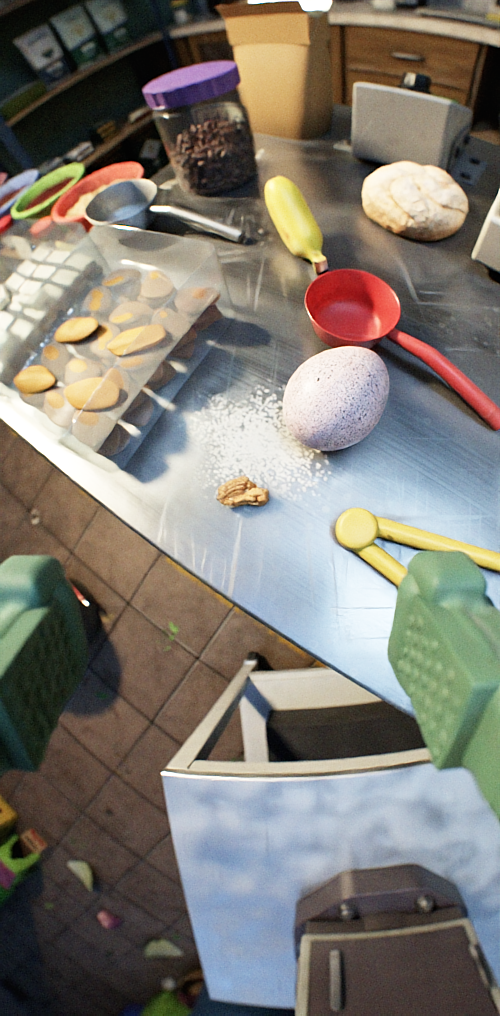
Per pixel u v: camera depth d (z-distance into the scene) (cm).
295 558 22.0
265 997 23.1
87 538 118.6
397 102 19.5
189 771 35.8
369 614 20.4
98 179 63.5
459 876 25.0
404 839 28.2
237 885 30.0
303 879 29.0
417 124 20.8
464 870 25.1
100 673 107.7
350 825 30.0
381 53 60.8
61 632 6.7
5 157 89.9
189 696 101.1
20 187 79.3
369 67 68.2
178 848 32.5
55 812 98.9
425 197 21.5
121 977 73.1
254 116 31.1
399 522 21.2
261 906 28.6
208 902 29.7
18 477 130.9
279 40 19.5
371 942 18.5
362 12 50.5
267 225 28.6
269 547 22.4
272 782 33.0
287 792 32.4
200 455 24.6
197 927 28.7
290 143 32.1
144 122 105.7
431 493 21.1
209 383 25.7
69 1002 68.9
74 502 122.6
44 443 27.8
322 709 72.2
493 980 10.4
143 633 107.9
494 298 22.9
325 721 65.3
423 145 22.7
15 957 80.0
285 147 32.0
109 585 113.5
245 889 29.7
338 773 32.5
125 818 94.7
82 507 121.5
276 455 23.6
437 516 20.8
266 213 29.1
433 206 21.7
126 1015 60.0
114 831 94.0
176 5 63.6
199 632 104.8
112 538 116.7
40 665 5.5
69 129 100.7
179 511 24.1
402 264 25.0
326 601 21.1
